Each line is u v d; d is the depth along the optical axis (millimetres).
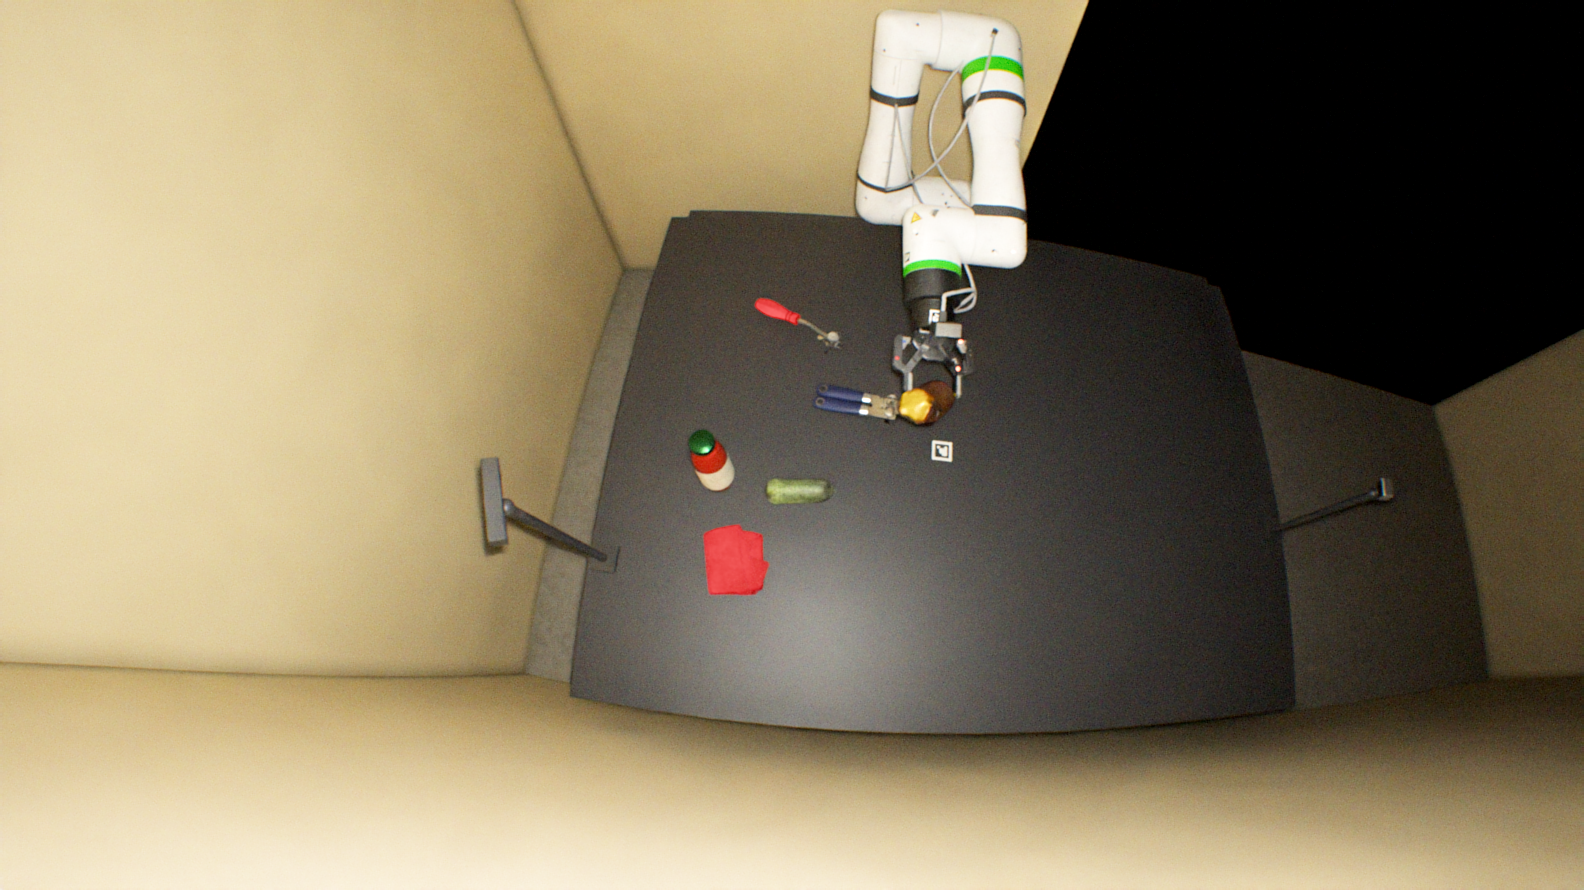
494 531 623
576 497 1875
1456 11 562
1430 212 1089
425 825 374
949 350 868
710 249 1350
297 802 313
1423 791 450
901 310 1288
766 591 1060
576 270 1783
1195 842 481
